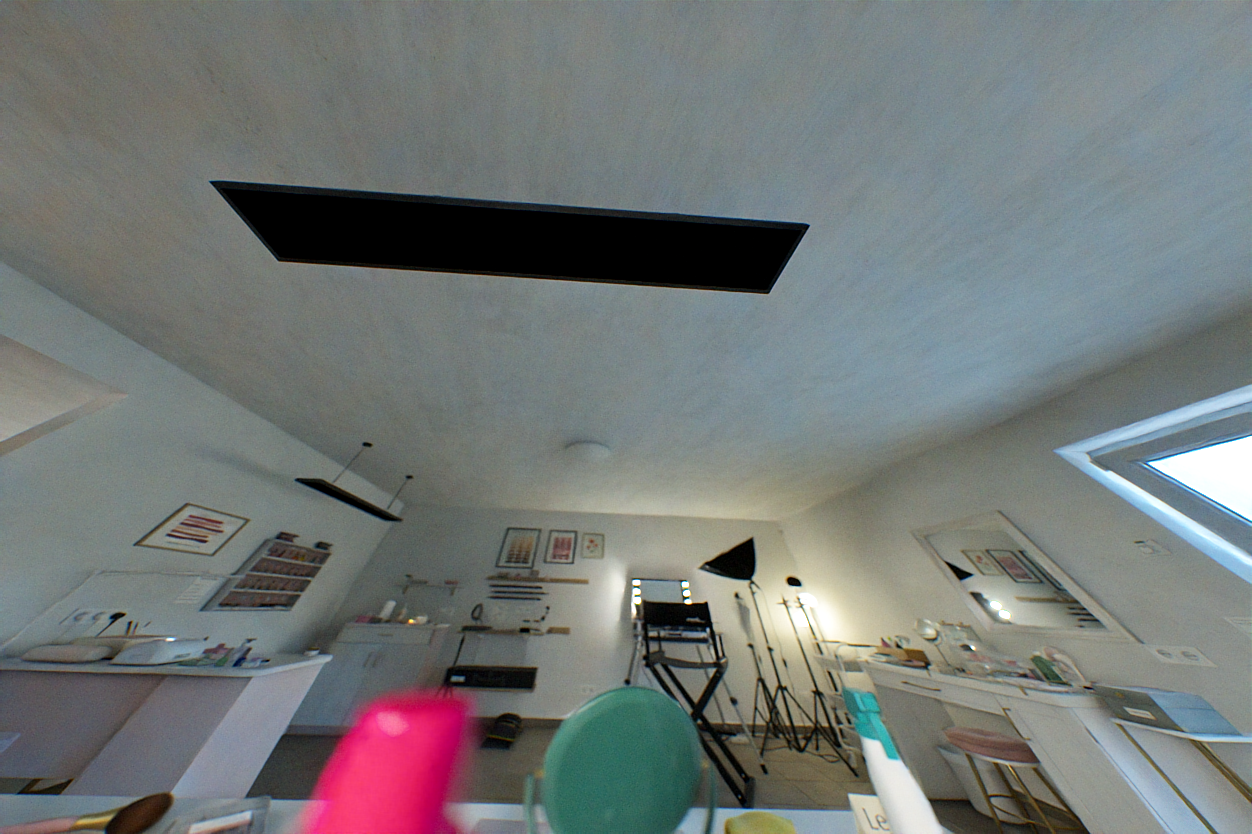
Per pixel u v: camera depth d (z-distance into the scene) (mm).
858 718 389
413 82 758
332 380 1805
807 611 3321
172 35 707
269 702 1330
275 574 2345
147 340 1567
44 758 1078
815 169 880
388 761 81
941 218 977
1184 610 1302
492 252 667
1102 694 1259
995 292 1189
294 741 2121
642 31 680
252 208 607
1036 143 817
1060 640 1628
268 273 1220
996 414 1882
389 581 3302
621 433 2236
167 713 1160
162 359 1684
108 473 1534
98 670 1221
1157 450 1435
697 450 2432
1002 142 818
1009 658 1812
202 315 1415
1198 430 1340
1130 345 1390
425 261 689
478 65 731
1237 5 628
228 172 932
